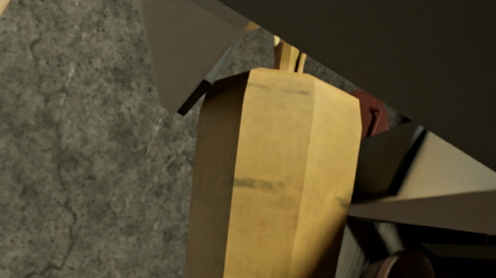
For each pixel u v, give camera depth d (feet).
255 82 0.444
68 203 4.050
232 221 0.423
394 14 0.176
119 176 4.254
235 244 0.420
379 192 0.444
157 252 4.391
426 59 0.188
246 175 0.428
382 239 4.508
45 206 3.966
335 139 0.448
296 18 0.205
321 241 0.435
